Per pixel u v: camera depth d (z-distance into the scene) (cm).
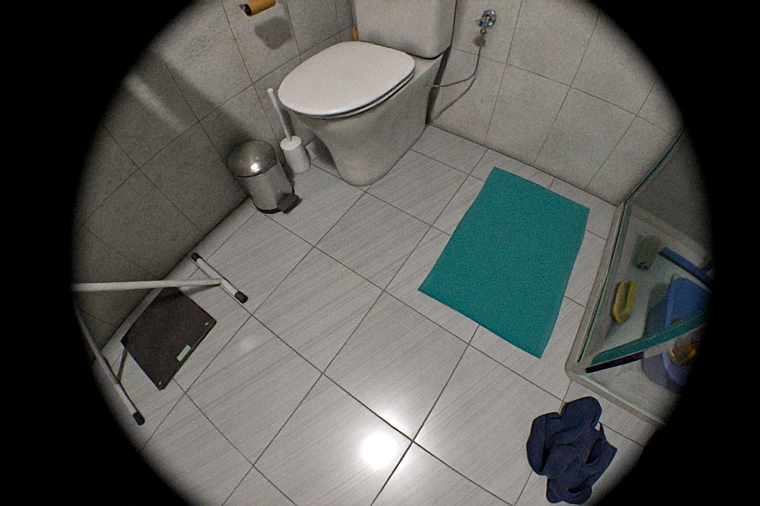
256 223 115.1
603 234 107.1
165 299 96.7
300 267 104.3
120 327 93.9
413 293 97.9
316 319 94.4
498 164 127.1
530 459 70.3
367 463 73.6
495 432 76.1
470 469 71.8
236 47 84.5
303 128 130.0
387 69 86.4
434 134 138.4
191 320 92.7
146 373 83.5
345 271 102.9
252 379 85.3
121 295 90.5
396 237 109.5
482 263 101.7
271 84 103.7
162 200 89.9
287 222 114.7
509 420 77.5
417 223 112.4
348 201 119.1
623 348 58.6
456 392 82.1
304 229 112.7
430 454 74.3
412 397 81.8
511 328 89.7
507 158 128.9
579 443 69.3
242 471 72.3
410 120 116.2
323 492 70.0
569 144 107.4
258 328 93.4
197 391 83.3
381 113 88.6
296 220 115.1
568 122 101.1
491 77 105.7
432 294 96.4
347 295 98.3
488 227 109.1
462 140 135.7
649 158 90.8
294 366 87.1
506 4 82.1
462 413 79.1
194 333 90.4
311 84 83.5
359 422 79.0
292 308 96.6
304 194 121.8
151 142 77.6
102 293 83.2
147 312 94.3
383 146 109.1
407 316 93.9
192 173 95.1
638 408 70.7
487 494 68.4
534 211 112.5
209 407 81.0
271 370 86.6
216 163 101.5
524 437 75.0
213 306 97.6
